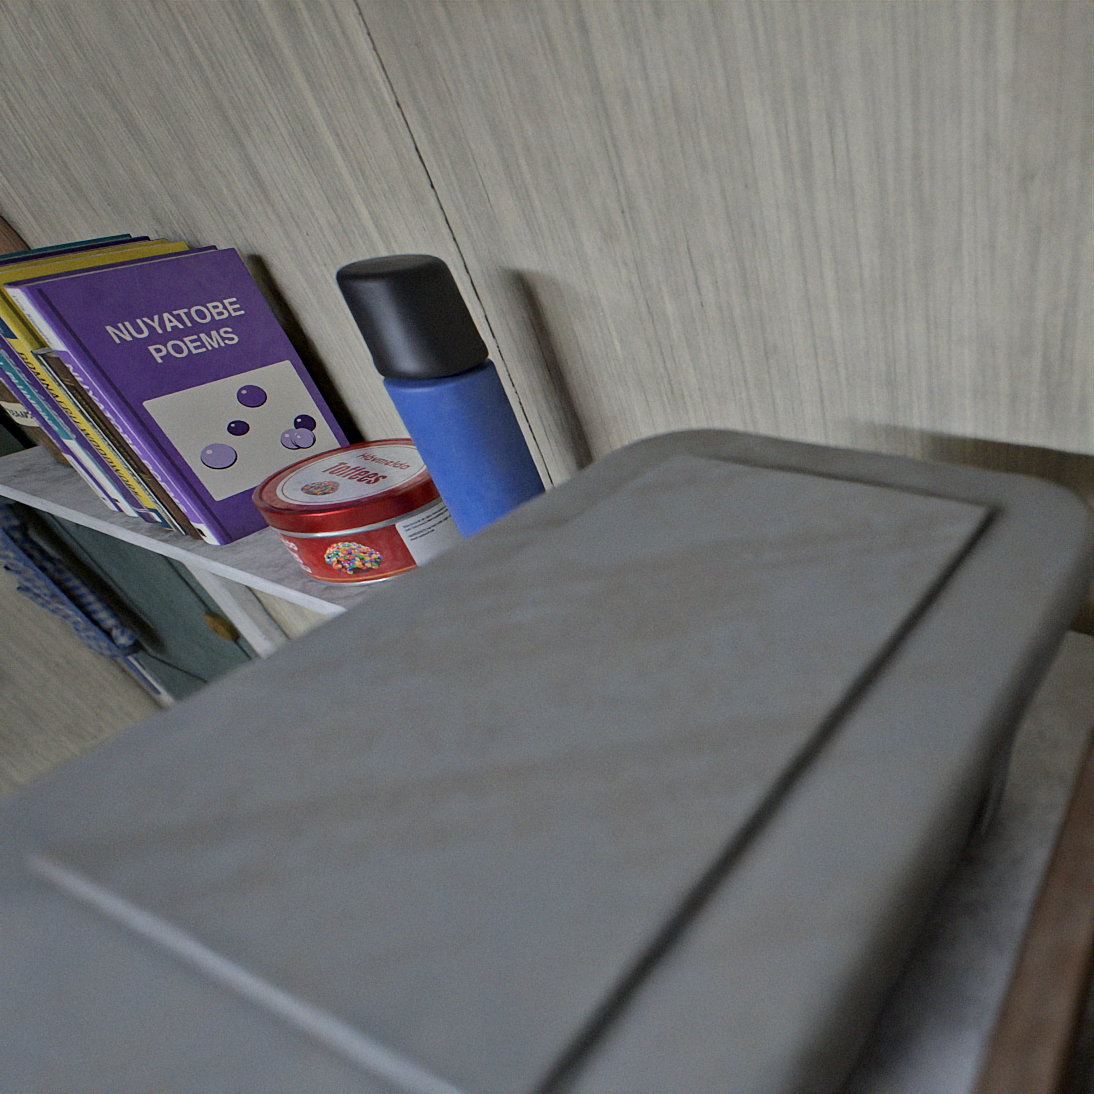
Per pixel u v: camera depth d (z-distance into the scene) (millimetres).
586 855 185
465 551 308
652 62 467
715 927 174
